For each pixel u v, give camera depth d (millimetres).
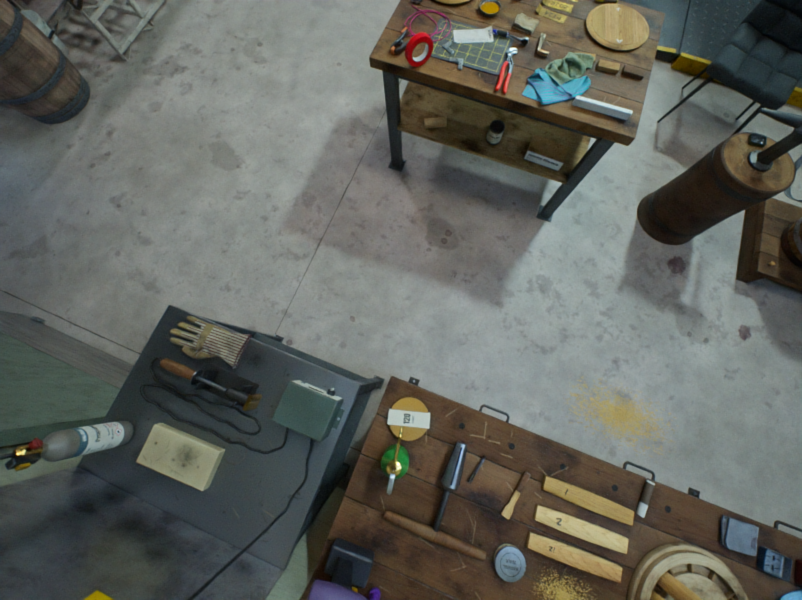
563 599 850
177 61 2422
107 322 1925
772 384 1798
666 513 898
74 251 2043
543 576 864
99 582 636
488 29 1411
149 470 938
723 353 1845
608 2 1452
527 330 1889
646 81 1346
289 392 908
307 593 807
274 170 2173
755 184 1466
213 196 2129
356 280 1975
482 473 929
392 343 1878
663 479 1686
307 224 2072
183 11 2553
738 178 1475
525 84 1346
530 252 2010
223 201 2119
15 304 1959
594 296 1936
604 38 1378
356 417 1480
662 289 1943
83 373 1442
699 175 1628
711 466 1698
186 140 2242
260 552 884
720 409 1769
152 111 2309
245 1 2571
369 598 856
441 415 969
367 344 1878
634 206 2082
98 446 852
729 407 1771
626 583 857
